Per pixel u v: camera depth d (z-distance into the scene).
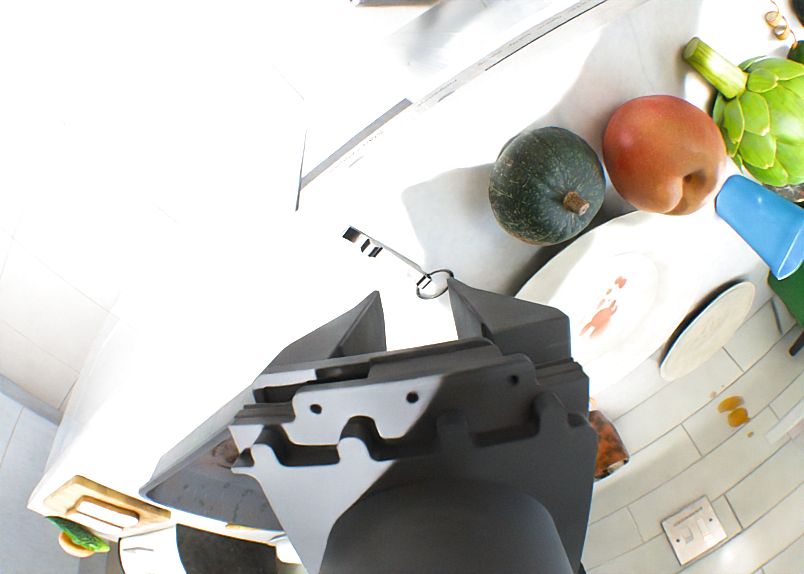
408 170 0.205
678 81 0.187
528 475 0.066
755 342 0.439
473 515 0.057
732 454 0.377
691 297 0.320
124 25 0.670
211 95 0.878
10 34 0.521
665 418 0.490
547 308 0.092
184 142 0.942
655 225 0.243
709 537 0.323
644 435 0.498
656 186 0.165
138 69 0.765
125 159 0.917
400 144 0.210
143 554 0.548
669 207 0.171
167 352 0.259
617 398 0.487
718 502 0.350
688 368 0.468
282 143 0.600
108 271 1.139
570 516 0.069
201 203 0.869
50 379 1.416
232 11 0.743
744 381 0.423
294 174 0.400
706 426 0.433
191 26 0.737
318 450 0.074
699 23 0.157
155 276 0.701
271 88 0.909
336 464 0.068
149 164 0.951
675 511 0.389
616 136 0.178
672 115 0.149
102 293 1.189
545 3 0.300
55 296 1.136
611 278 0.291
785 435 0.325
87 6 0.589
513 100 0.187
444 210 0.226
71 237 1.012
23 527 0.939
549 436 0.064
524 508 0.062
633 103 0.169
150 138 0.903
